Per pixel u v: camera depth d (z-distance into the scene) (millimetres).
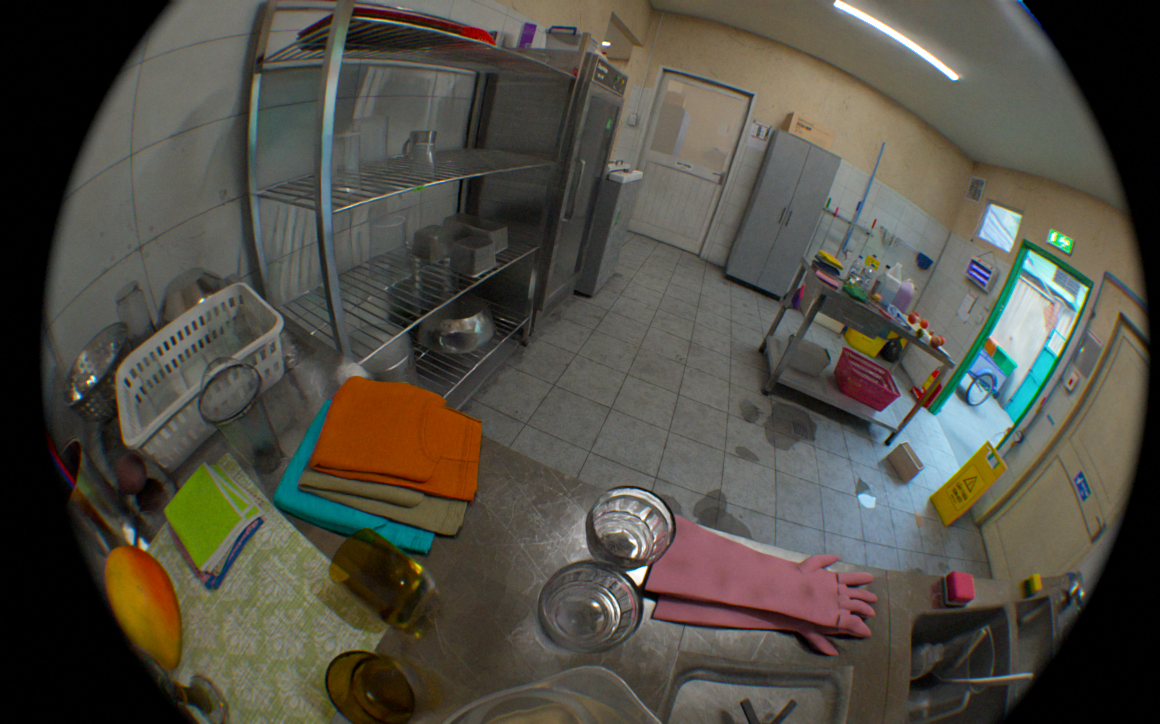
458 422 466
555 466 1383
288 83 509
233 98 367
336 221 984
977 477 1229
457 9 870
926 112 1857
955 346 2300
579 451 1472
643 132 3433
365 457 354
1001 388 3683
